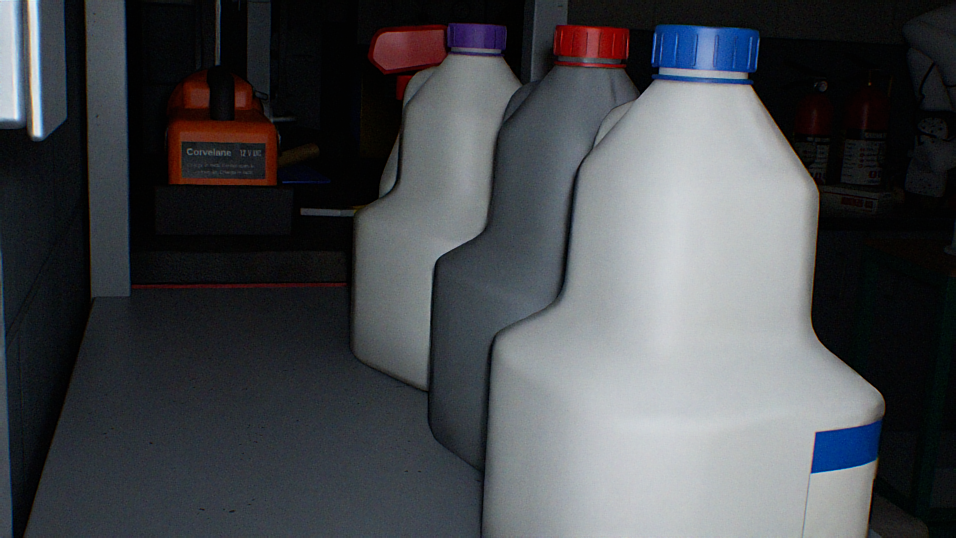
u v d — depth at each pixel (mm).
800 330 468
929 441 2442
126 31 997
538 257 631
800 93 3380
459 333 666
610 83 638
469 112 791
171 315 984
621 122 479
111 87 1000
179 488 621
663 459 422
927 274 2447
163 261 1110
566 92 635
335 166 1774
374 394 799
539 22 1091
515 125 658
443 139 802
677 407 425
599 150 484
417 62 971
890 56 3434
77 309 956
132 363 841
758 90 3341
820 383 454
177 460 660
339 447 694
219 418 734
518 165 652
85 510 587
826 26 3354
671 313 443
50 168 757
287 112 2229
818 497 452
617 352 450
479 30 808
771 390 443
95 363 837
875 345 3025
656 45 469
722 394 435
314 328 965
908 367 3070
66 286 861
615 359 448
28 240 642
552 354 476
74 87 940
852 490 460
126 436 694
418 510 609
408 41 966
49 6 338
